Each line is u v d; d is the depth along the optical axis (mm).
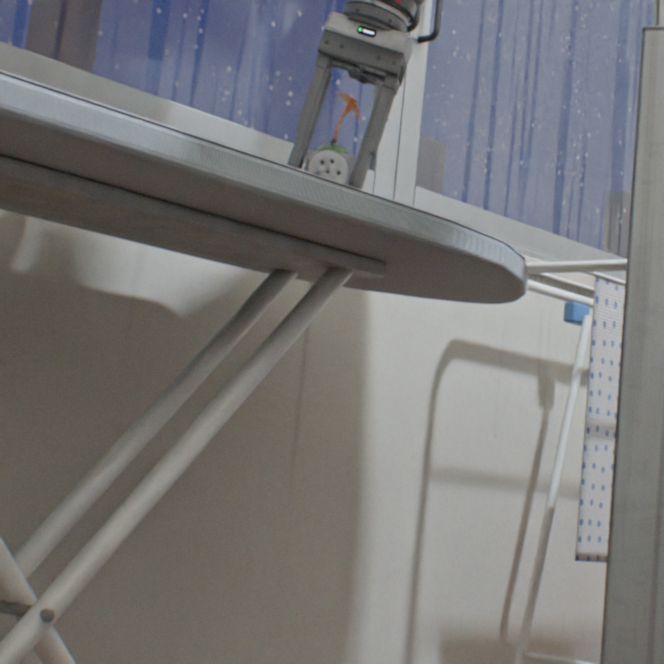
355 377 1844
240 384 1346
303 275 1534
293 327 1400
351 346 1841
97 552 1212
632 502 1232
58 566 1489
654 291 1263
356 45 1374
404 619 1894
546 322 2171
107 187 1225
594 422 1877
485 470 2041
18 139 1090
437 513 1956
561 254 2357
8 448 1450
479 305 2048
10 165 1153
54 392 1495
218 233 1324
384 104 1371
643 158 1289
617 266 1811
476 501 2022
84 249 1532
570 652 2178
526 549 2106
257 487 1706
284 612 1730
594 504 1869
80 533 1511
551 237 2337
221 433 1667
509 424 2089
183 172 1152
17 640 1151
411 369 1929
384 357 1889
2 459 1444
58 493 1493
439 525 1958
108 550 1220
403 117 2070
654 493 1228
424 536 1933
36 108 1040
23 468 1462
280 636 1723
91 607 1518
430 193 2108
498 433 2068
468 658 1992
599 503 1878
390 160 2044
